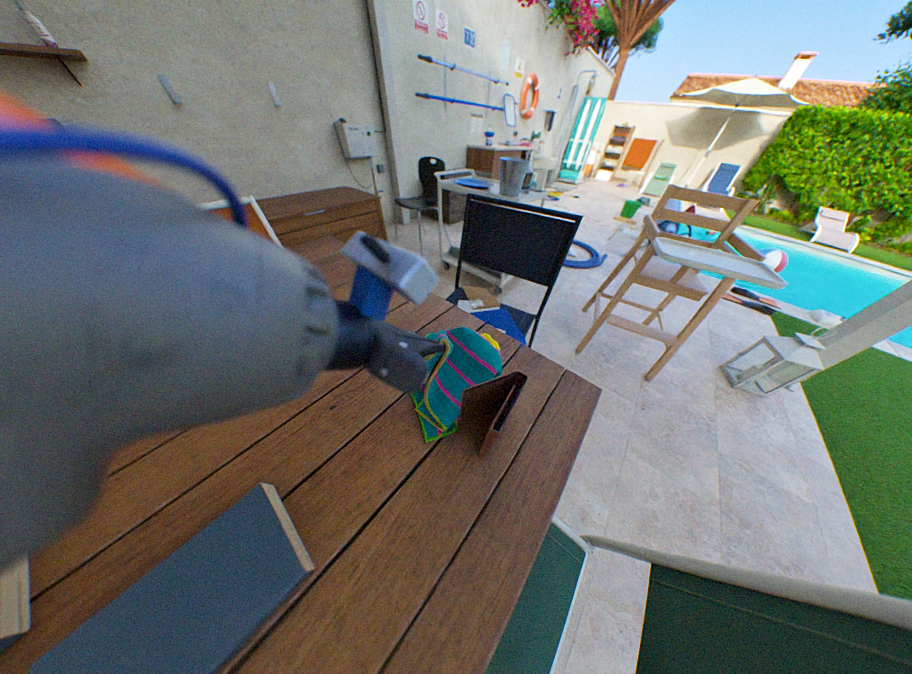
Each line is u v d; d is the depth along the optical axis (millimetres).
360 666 160
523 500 247
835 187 4265
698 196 993
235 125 1514
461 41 2410
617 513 814
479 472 267
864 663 137
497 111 3375
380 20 1707
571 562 418
